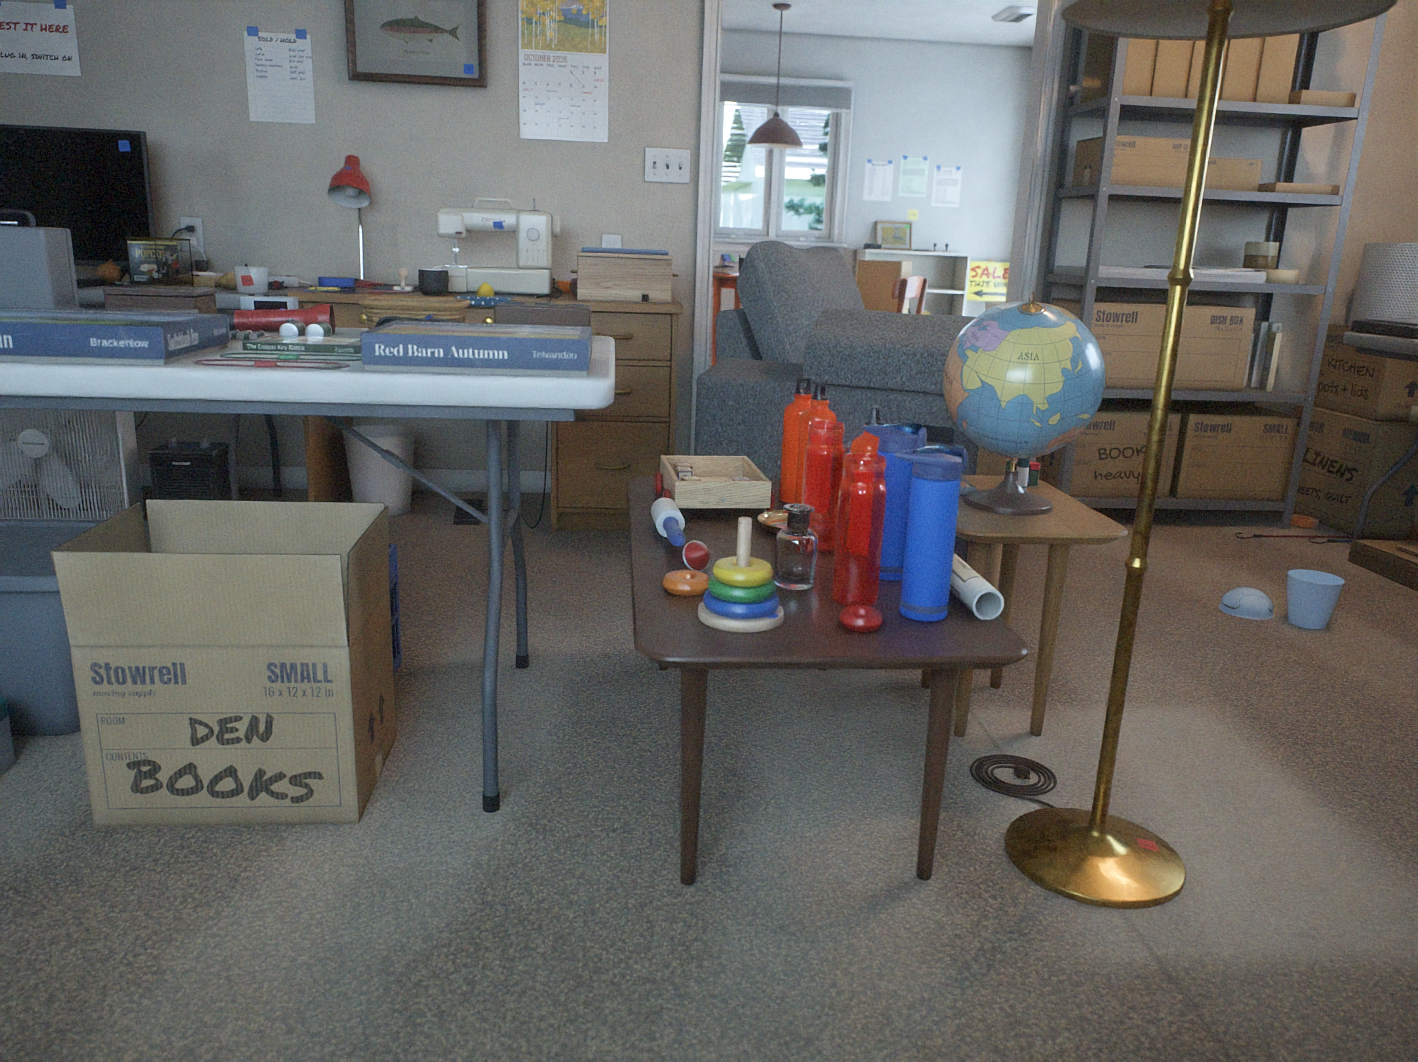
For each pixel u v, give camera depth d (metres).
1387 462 3.804
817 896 1.601
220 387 1.520
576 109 3.702
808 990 1.397
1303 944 1.533
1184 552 3.579
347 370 1.561
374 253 3.771
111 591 1.593
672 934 1.499
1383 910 1.622
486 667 1.752
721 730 2.134
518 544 2.236
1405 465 3.816
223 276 3.303
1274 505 3.922
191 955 1.417
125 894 1.539
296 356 1.651
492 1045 1.281
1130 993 1.416
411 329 1.639
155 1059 1.239
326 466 3.548
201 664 1.646
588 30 3.638
